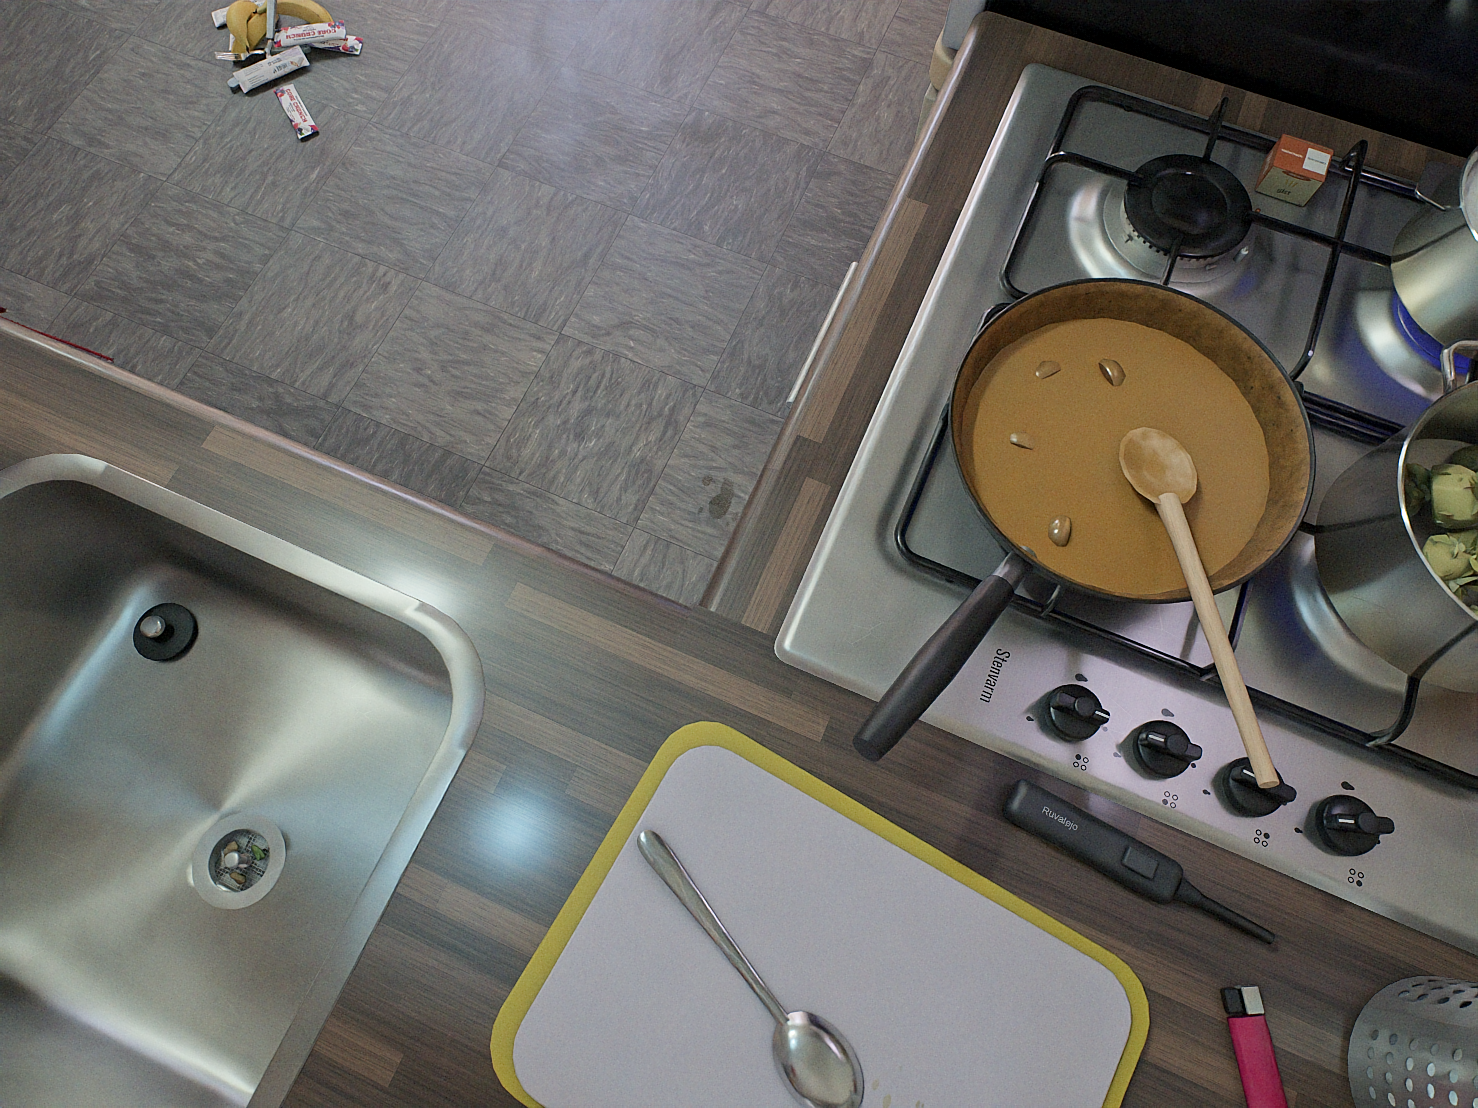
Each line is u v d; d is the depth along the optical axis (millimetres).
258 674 795
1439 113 765
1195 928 578
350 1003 565
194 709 785
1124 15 800
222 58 1949
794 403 711
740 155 1911
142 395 706
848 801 596
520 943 576
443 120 1944
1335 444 687
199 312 1787
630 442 1691
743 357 1750
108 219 1861
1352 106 789
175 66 1996
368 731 778
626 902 572
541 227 1852
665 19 2038
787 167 1901
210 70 1992
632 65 1994
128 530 760
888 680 625
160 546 789
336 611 722
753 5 2052
